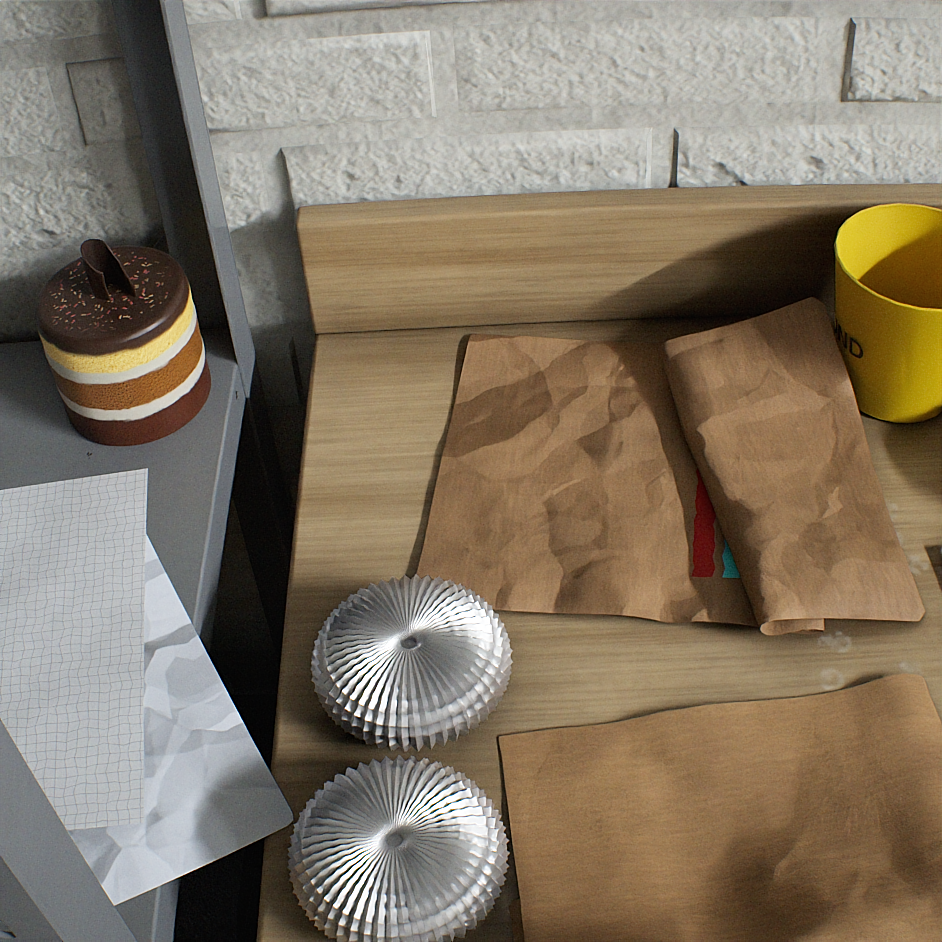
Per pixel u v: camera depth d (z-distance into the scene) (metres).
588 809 0.556
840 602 0.602
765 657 0.605
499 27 0.674
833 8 0.661
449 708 0.563
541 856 0.539
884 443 0.693
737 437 0.681
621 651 0.614
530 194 0.728
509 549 0.657
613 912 0.510
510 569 0.648
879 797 0.540
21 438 0.738
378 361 0.761
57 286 0.708
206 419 0.738
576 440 0.706
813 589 0.604
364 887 0.500
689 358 0.714
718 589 0.629
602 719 0.589
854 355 0.681
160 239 0.751
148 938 0.527
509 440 0.708
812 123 0.714
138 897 0.540
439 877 0.501
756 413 0.692
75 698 0.611
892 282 0.718
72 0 0.653
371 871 0.505
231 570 0.986
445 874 0.503
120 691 0.613
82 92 0.693
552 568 0.643
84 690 0.614
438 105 0.709
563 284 0.752
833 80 0.693
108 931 0.461
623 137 0.719
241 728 0.597
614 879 0.525
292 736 0.593
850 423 0.684
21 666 0.625
